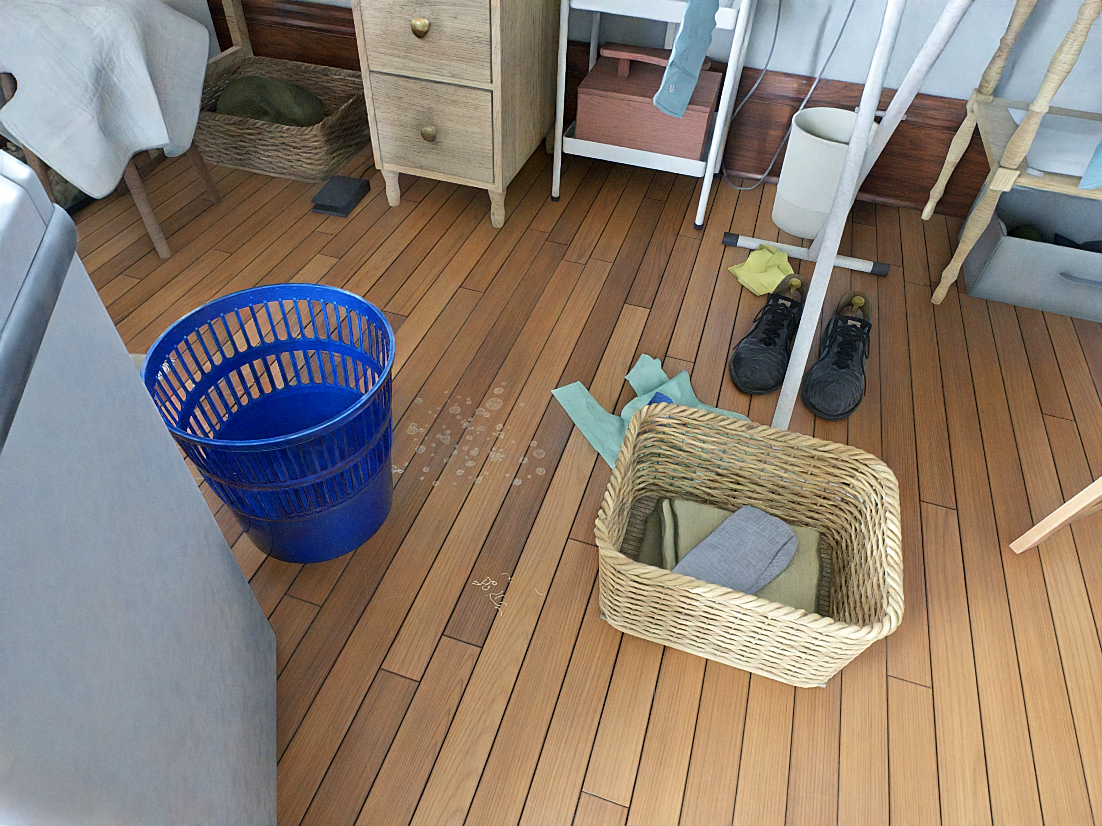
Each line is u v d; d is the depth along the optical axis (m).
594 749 0.828
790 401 1.090
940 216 1.758
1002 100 1.526
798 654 0.824
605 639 0.927
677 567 0.906
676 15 1.373
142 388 0.567
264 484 0.820
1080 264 1.403
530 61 1.518
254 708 0.737
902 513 1.092
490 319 1.397
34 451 0.385
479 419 1.201
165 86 1.392
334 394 1.068
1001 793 0.809
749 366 1.259
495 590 0.972
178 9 1.871
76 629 0.398
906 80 0.937
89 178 1.263
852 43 1.595
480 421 1.198
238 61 1.929
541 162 1.882
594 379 1.283
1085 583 1.014
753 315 1.438
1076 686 0.903
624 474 0.937
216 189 1.648
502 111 1.431
